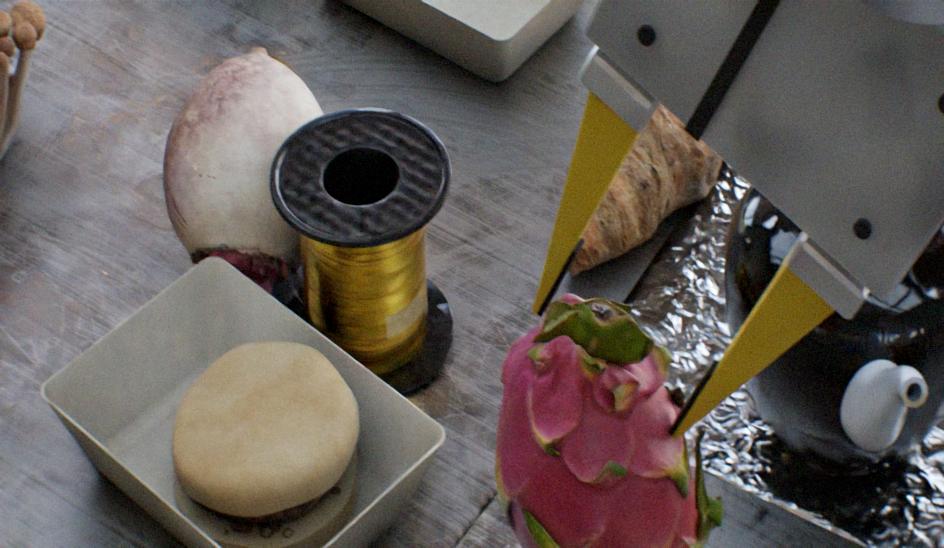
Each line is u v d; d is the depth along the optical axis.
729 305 1.098
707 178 1.260
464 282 1.222
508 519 0.864
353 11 1.384
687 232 1.246
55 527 1.110
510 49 1.305
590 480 0.827
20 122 1.317
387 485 1.116
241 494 1.058
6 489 1.127
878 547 1.095
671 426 0.845
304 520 1.079
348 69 1.346
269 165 1.164
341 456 1.071
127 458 1.138
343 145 1.161
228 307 1.171
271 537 1.074
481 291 1.218
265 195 1.164
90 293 1.220
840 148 0.736
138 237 1.250
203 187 1.166
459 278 1.225
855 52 0.716
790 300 0.783
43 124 1.315
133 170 1.287
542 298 0.844
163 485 1.125
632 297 1.213
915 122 0.718
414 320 1.169
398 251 1.138
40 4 1.392
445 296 1.215
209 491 1.064
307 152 1.158
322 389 1.091
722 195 1.267
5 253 1.242
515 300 1.213
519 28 1.297
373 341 1.160
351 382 1.123
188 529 1.062
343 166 1.163
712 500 0.903
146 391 1.153
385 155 1.158
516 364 0.846
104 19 1.381
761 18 0.713
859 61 0.717
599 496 0.834
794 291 0.780
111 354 1.137
